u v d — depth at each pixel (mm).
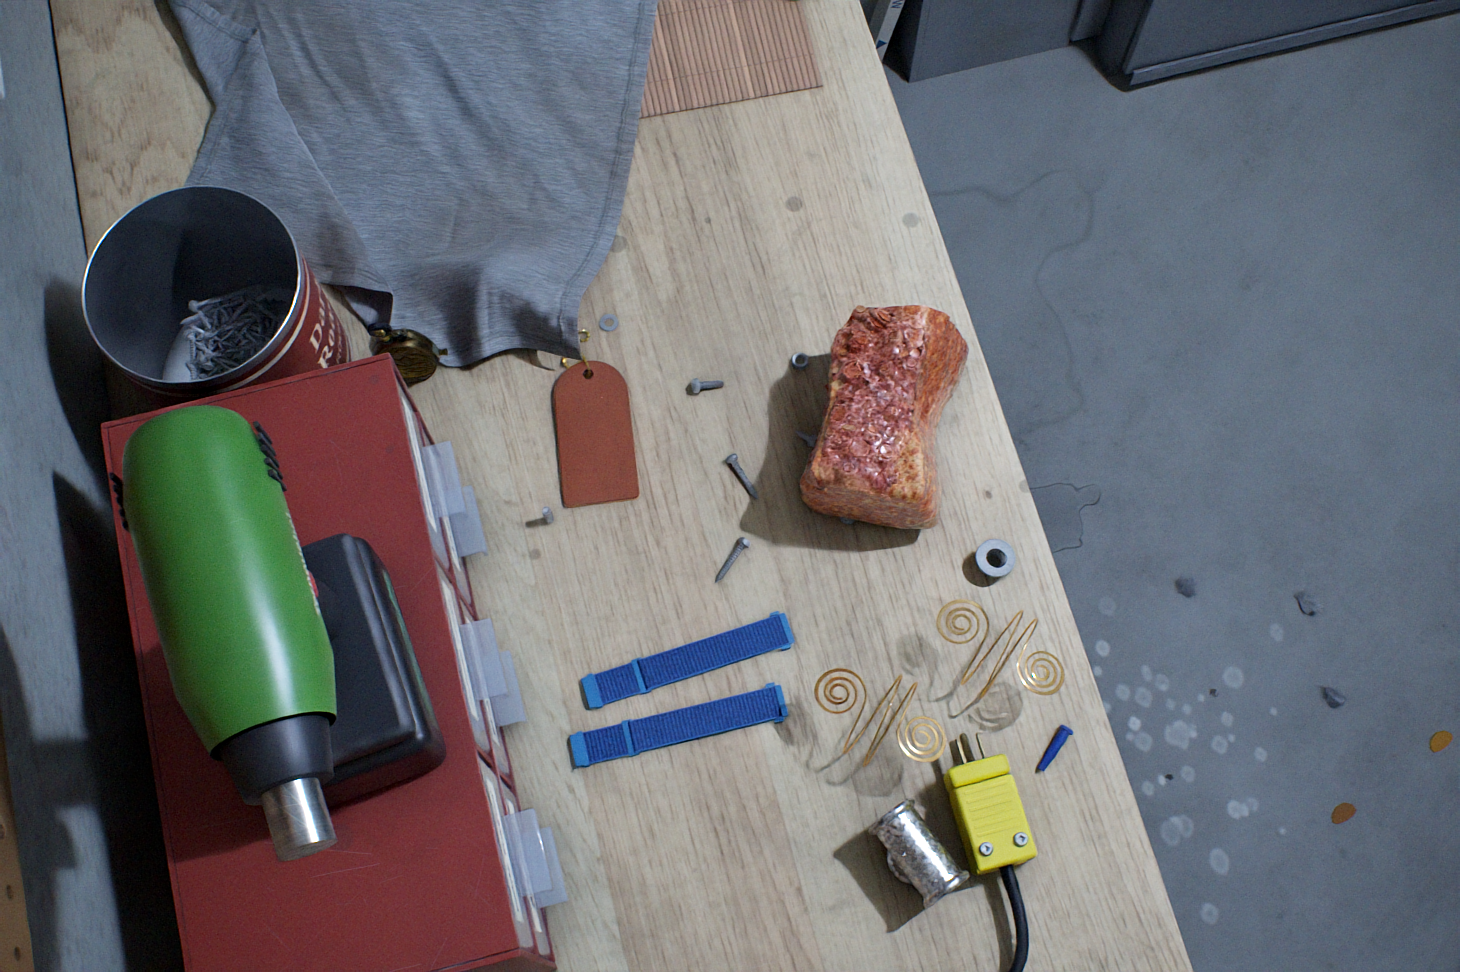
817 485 965
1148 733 1870
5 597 792
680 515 1016
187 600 592
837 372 980
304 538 847
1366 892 1809
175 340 1057
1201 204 2089
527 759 969
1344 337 2027
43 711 804
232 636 586
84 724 857
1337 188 2094
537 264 1041
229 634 586
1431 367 2012
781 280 1067
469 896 787
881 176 1091
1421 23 2174
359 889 789
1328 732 1868
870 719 972
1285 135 2120
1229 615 1914
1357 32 2170
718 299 1063
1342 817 1834
